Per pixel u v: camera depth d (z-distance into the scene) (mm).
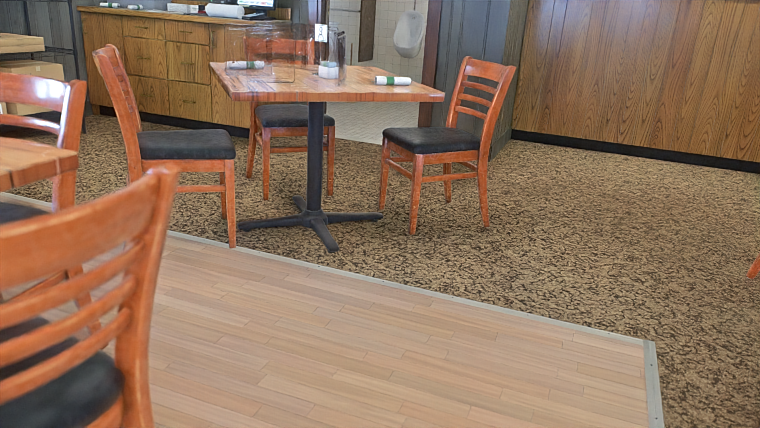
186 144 2520
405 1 7317
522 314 2278
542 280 2584
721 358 2082
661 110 4767
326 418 1653
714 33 4477
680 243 3120
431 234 3008
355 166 4113
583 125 5017
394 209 3327
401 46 7342
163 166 917
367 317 2189
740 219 3568
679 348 2126
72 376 1009
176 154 2471
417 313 2241
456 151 2947
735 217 3598
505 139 5033
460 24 4251
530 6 4880
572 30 4822
